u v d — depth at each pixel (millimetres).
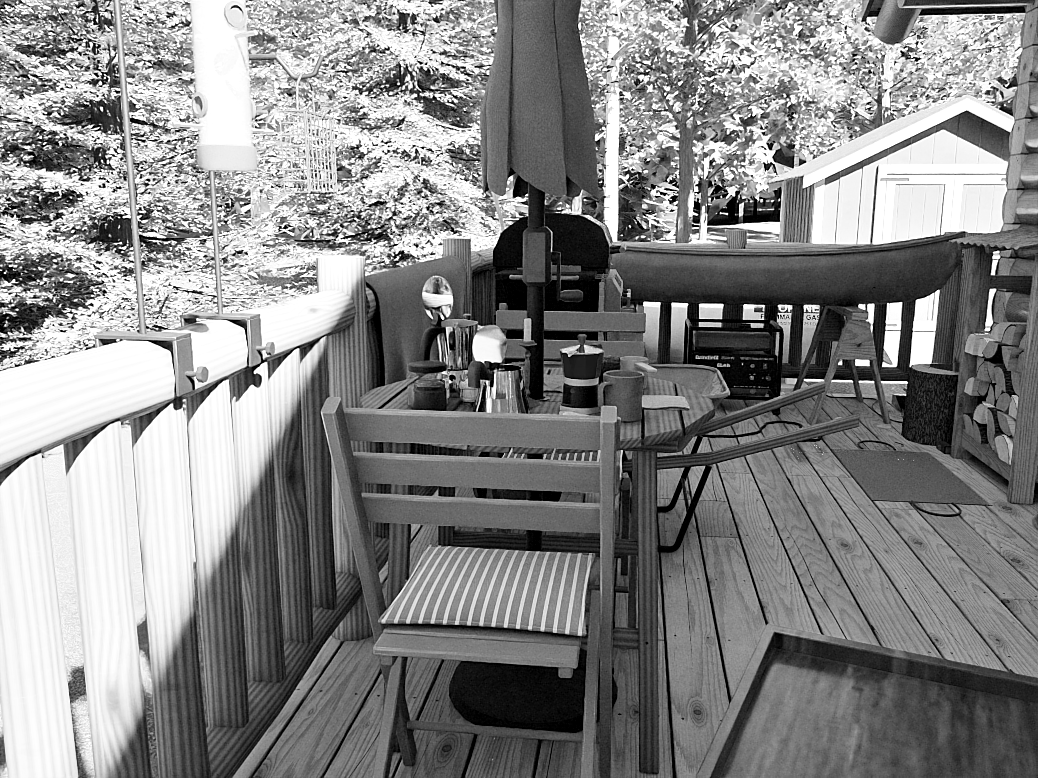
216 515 1580
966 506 3503
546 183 1808
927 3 4589
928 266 4812
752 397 5136
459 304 3482
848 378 5524
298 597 1970
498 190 1839
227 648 1630
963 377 4103
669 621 2515
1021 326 3564
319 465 2088
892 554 3012
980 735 819
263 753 1899
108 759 1292
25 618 1072
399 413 1331
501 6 1802
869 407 5279
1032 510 3459
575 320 2617
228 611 1621
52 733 1113
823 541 3137
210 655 1633
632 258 4865
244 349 1585
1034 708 863
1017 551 3042
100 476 1219
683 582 2779
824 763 776
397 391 2078
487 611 1492
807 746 801
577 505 1403
